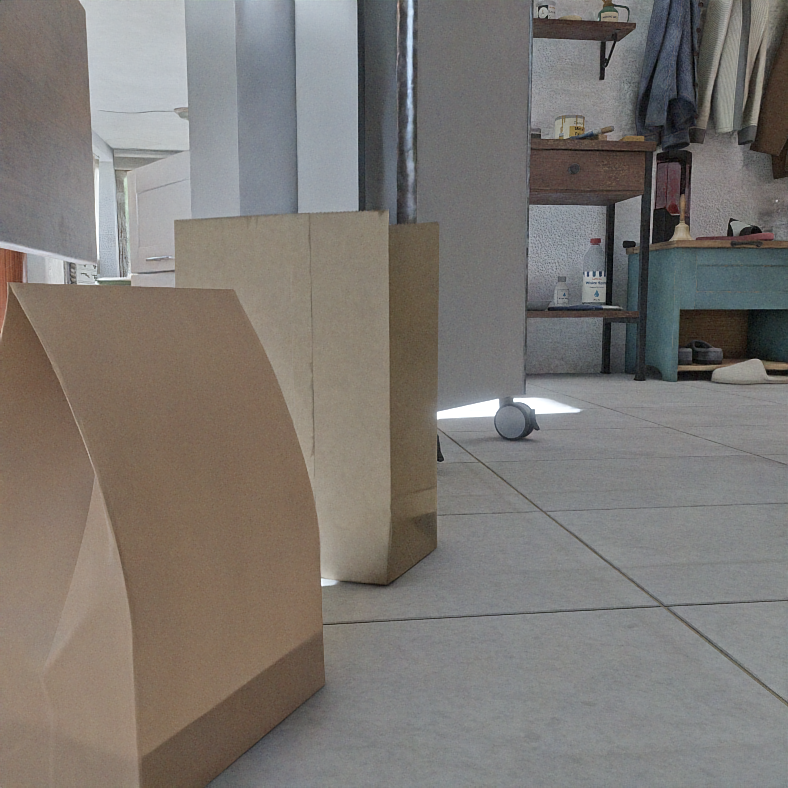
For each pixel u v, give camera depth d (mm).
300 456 550
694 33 2916
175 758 424
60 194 1124
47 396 436
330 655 614
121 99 8249
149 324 470
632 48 3063
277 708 511
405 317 818
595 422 1835
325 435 770
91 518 434
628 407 2104
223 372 507
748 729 510
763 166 3189
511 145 1493
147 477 420
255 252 776
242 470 490
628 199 3127
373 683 569
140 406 434
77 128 1227
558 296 3025
